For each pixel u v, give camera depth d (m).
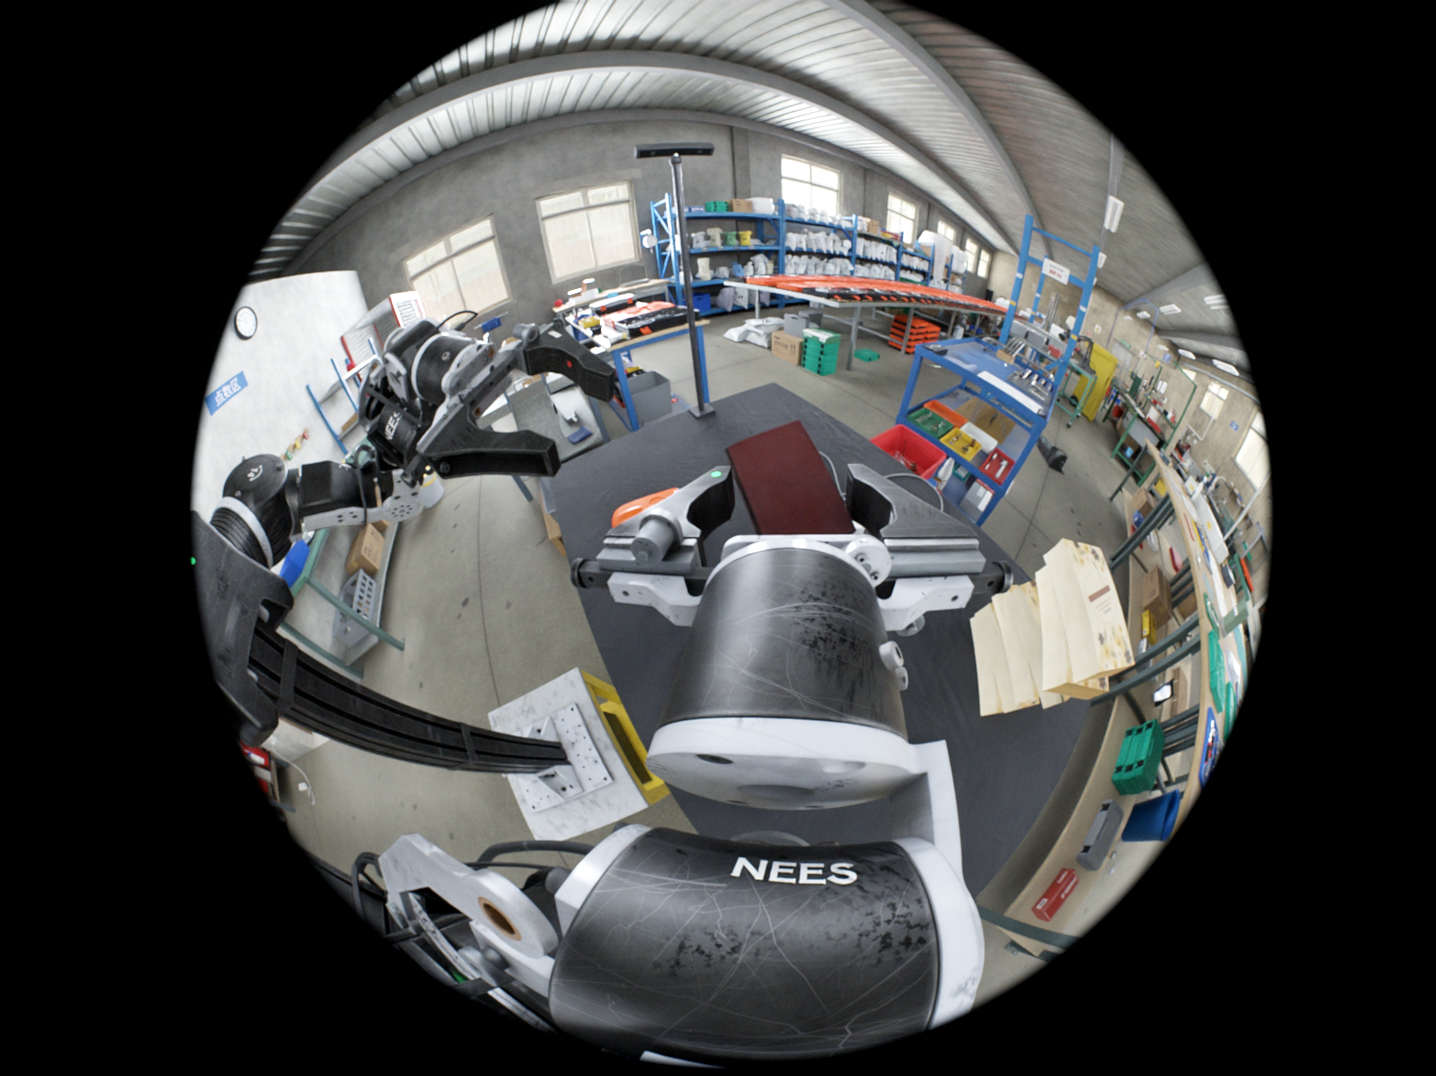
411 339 0.122
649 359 3.084
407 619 1.123
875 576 0.081
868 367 2.781
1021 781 0.216
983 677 0.344
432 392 0.134
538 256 2.575
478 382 0.155
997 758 0.259
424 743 0.178
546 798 0.406
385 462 0.182
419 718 0.195
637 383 1.912
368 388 0.124
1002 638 0.319
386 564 1.191
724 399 0.910
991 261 8.017
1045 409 0.732
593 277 3.253
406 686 0.864
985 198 2.755
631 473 0.703
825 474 0.164
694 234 3.180
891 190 4.001
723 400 0.906
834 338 2.343
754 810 0.281
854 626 0.057
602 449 0.778
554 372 0.194
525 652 1.086
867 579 0.078
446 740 0.214
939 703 0.344
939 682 0.366
